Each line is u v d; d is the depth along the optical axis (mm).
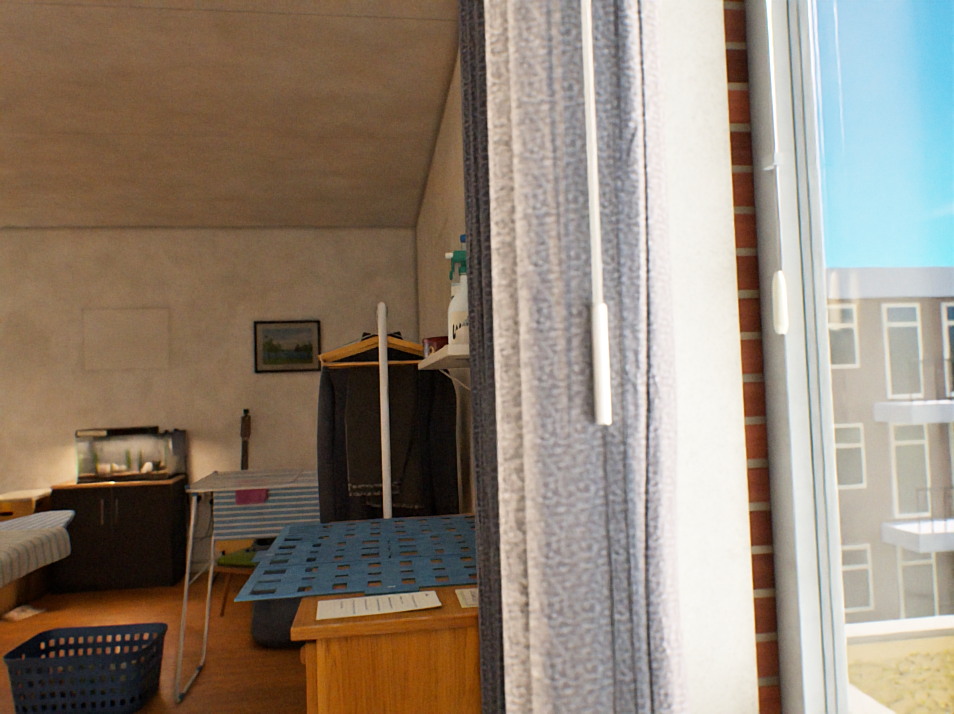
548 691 710
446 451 2673
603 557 721
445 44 2671
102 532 4864
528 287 737
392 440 2558
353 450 2541
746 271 1047
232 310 5436
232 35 2551
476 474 1092
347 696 1148
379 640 1160
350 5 2378
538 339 733
